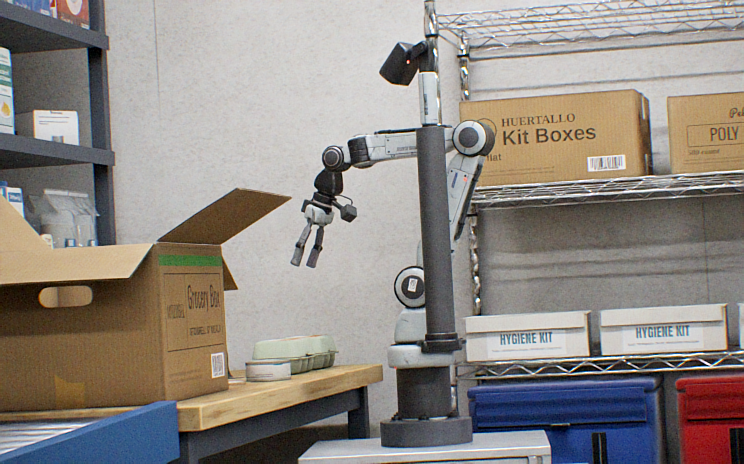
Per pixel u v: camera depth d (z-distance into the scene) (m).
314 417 3.941
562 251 4.430
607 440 4.019
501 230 4.459
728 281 4.355
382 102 4.521
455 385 4.035
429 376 3.670
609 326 4.057
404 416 3.685
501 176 4.087
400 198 4.508
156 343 3.157
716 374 4.098
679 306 4.116
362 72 4.532
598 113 4.041
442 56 4.495
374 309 4.515
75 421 3.010
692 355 3.938
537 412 4.042
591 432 4.026
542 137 4.068
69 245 4.284
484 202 4.030
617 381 4.034
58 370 3.183
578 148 4.049
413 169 4.503
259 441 4.564
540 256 4.440
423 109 3.619
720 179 4.137
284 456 4.552
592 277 4.416
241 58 4.591
